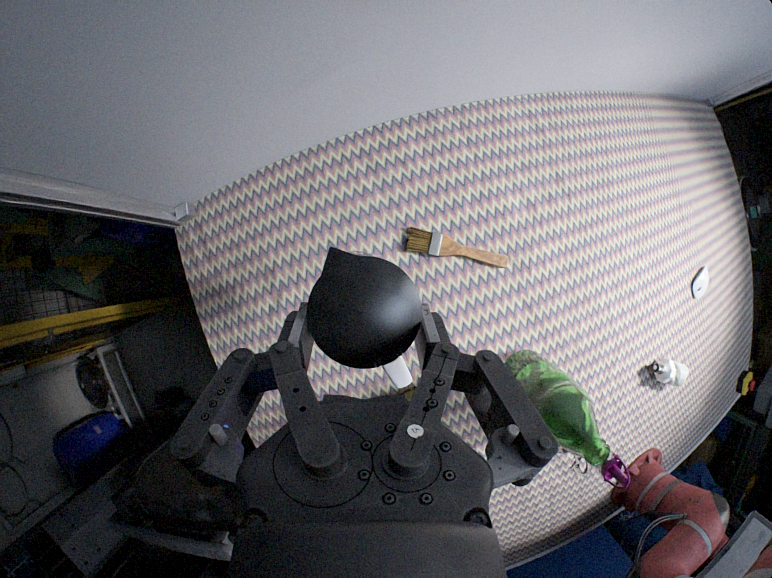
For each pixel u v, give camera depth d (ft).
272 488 0.221
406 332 0.473
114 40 0.305
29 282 2.386
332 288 0.450
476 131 1.439
